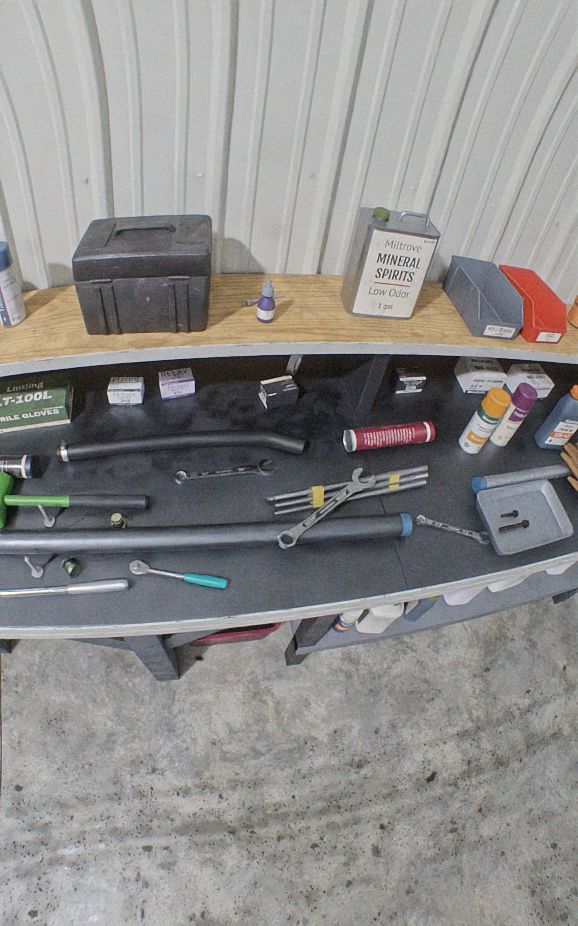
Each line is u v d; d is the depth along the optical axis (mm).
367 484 1027
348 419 1216
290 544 923
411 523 996
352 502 1069
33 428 1083
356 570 972
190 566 934
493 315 1140
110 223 826
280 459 1116
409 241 876
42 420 1071
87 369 1219
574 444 1290
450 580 979
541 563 1028
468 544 1038
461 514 1085
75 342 892
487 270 1140
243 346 940
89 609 850
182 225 834
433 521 1055
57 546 872
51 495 983
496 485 1112
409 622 1600
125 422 1126
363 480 1048
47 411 1051
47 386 1083
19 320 909
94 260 758
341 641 1537
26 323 918
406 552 1009
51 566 888
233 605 897
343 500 998
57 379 1100
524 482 1139
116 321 879
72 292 995
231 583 924
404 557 1001
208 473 1059
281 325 986
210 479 1060
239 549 969
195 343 922
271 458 1114
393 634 1577
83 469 1033
